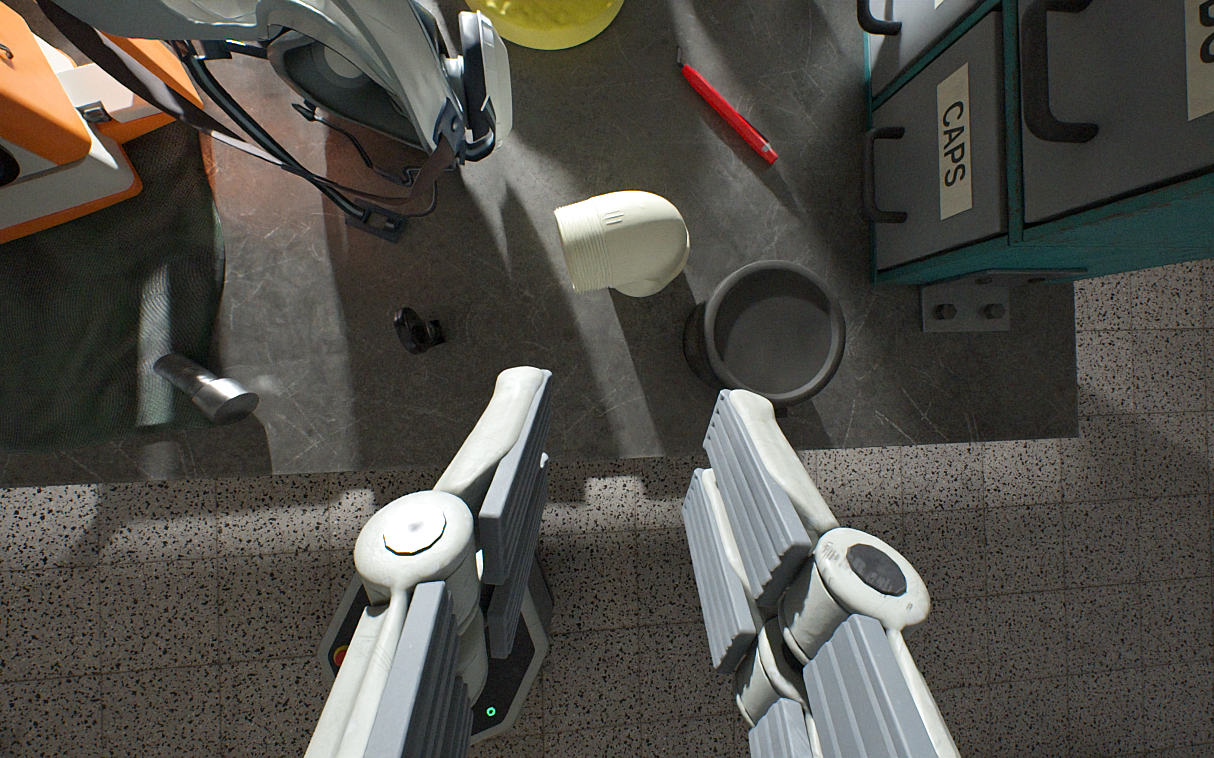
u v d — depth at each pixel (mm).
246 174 304
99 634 1040
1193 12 164
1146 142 178
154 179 296
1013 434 364
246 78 304
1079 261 281
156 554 1054
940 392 357
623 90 332
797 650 65
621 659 1169
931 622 1264
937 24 278
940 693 1265
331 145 310
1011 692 1289
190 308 298
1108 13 190
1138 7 180
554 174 326
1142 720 1335
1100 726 1319
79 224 292
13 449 286
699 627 1192
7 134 225
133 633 1047
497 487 65
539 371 97
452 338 317
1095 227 206
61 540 1033
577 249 232
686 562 1190
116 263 294
